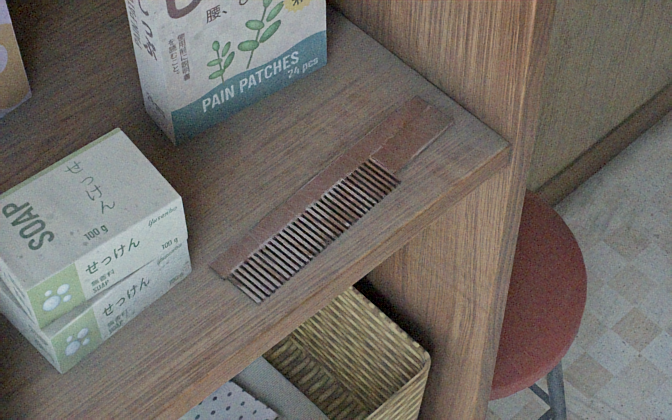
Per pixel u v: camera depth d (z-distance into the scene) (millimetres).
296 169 713
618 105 1789
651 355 1680
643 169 1877
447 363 960
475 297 865
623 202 1839
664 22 1725
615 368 1668
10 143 728
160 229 621
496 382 1189
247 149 723
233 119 737
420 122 729
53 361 628
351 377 1052
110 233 602
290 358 1098
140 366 636
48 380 631
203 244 682
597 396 1643
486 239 809
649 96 1857
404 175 710
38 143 728
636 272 1763
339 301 992
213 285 666
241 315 654
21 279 586
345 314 996
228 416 1035
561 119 1672
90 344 636
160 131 732
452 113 738
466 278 860
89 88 754
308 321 1058
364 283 998
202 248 680
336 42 775
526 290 1240
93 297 621
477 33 689
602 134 1813
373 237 684
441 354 960
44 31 785
